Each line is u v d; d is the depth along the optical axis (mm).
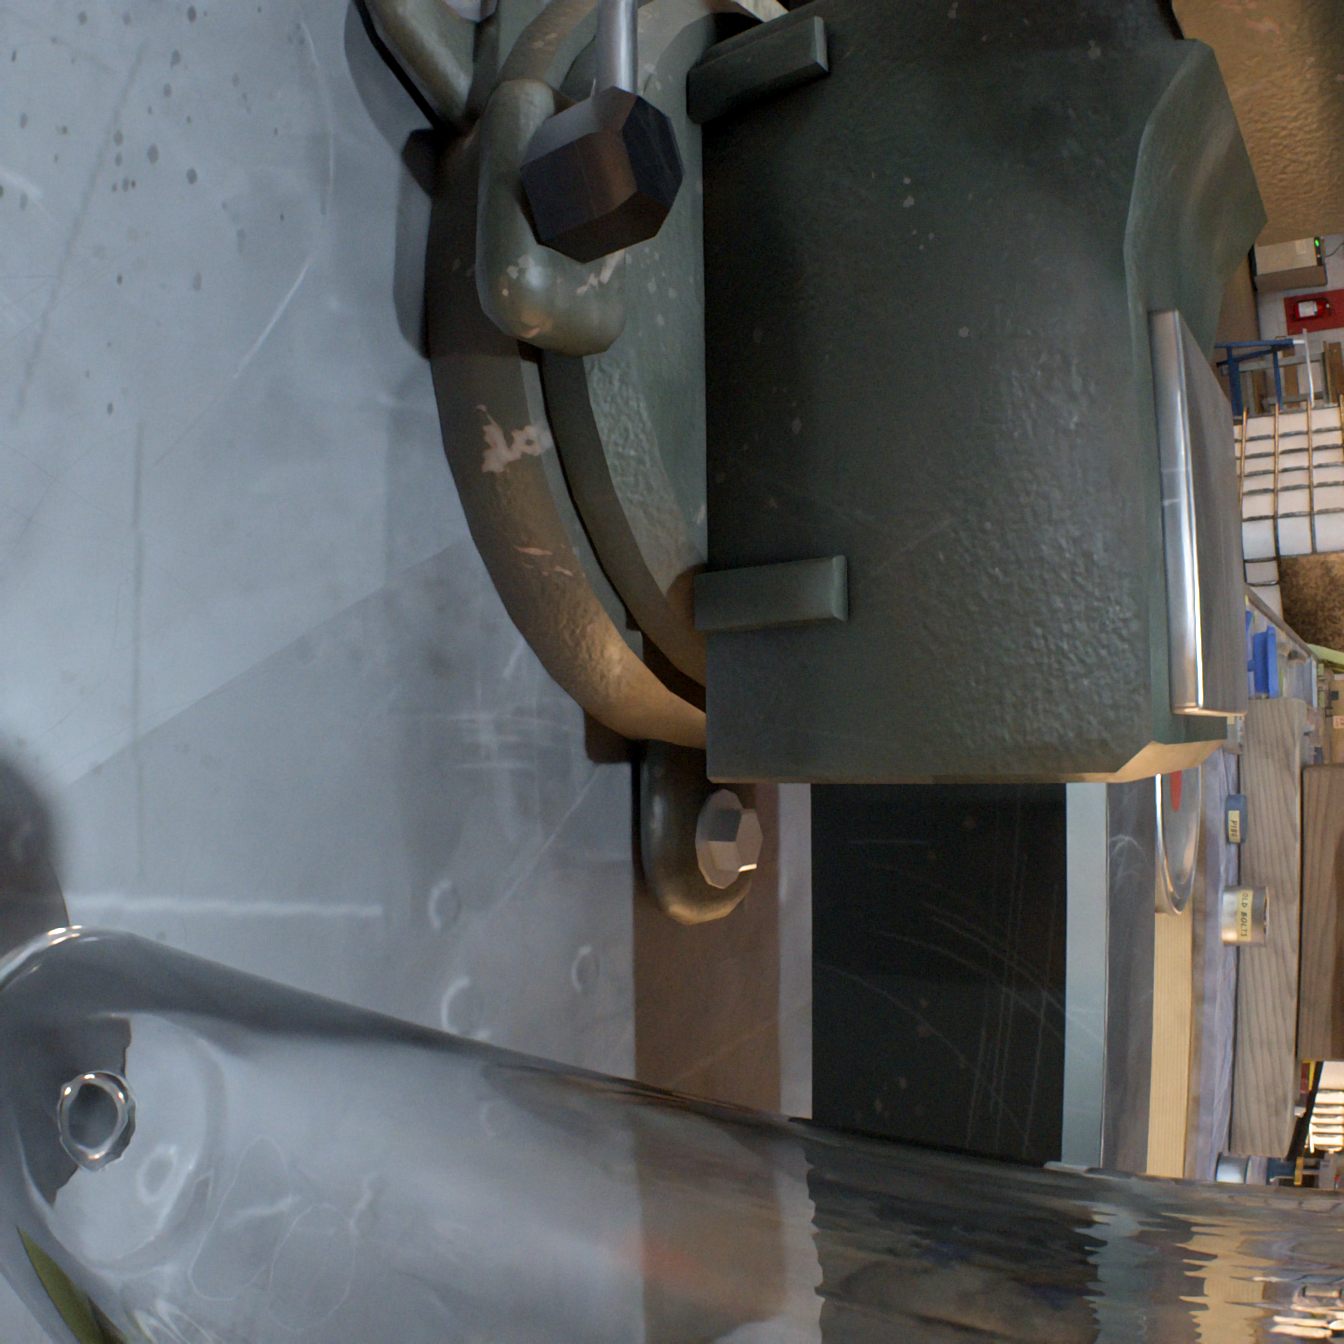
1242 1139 1435
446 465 292
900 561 261
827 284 276
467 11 277
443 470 291
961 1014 266
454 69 276
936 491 255
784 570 272
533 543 291
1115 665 227
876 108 268
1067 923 250
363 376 269
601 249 251
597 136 227
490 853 299
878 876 283
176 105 224
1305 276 9925
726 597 283
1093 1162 248
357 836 262
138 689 216
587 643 306
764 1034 409
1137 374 228
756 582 277
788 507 281
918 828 276
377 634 270
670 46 294
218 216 234
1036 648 238
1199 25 212
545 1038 313
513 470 284
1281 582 5339
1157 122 226
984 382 248
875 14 269
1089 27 232
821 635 274
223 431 235
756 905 407
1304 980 1410
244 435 240
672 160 242
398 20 263
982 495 248
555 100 254
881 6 268
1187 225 263
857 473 269
